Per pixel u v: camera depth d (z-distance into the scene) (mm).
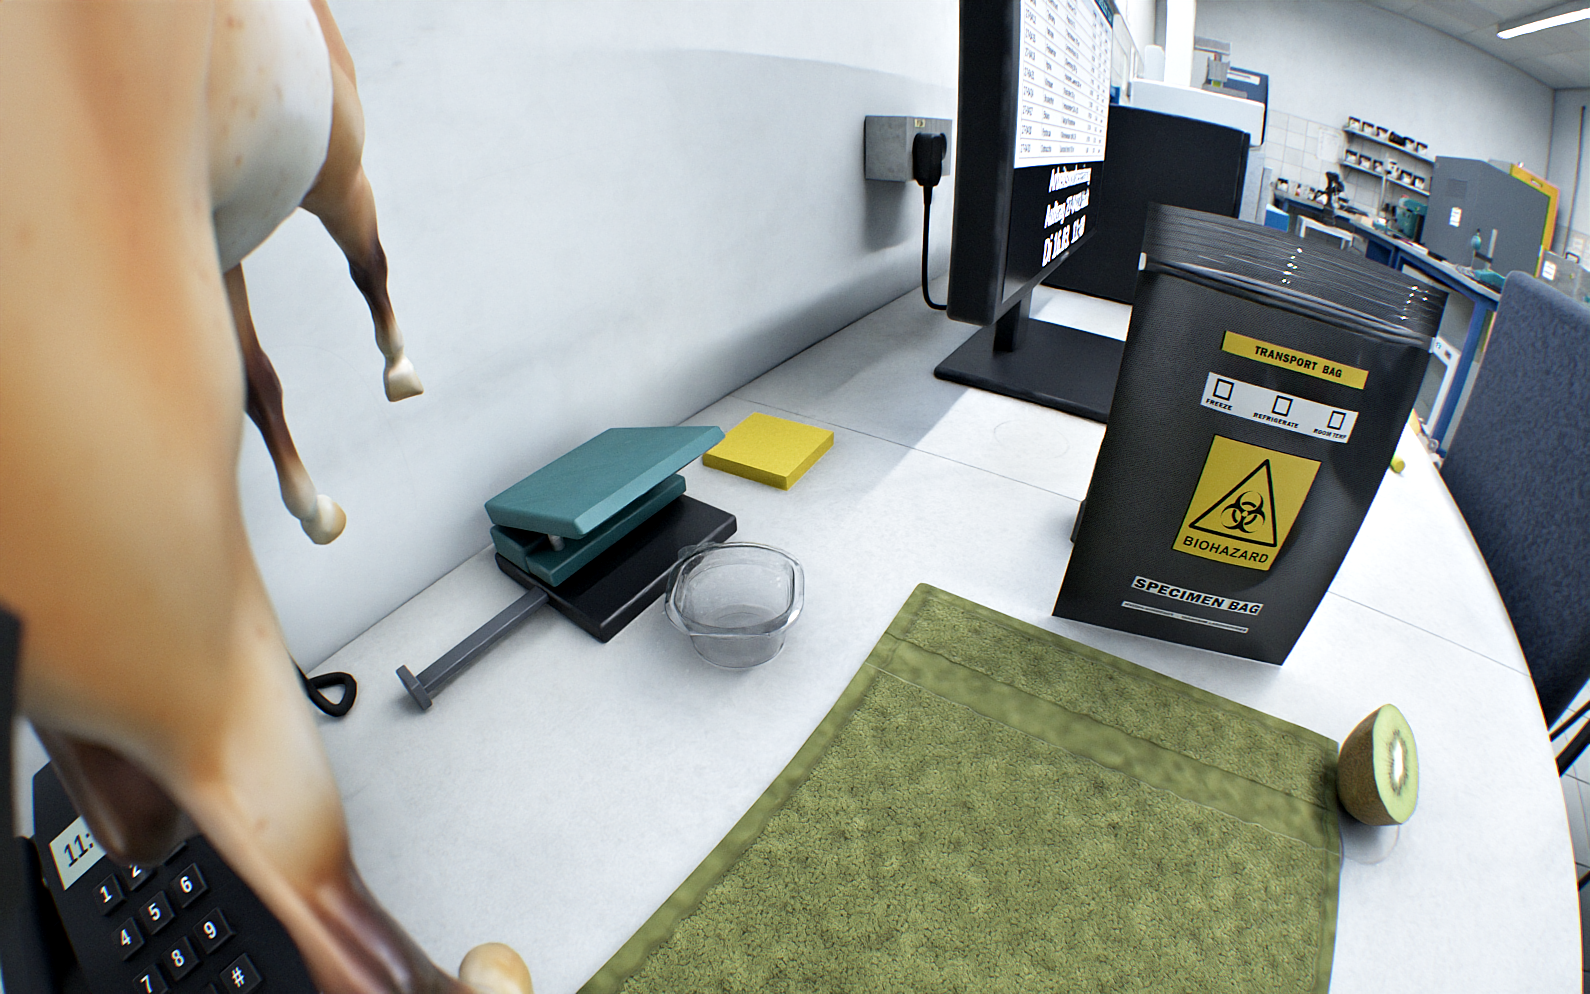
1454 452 421
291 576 278
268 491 256
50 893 103
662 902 205
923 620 320
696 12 379
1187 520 245
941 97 759
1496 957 93
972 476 440
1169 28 823
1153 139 673
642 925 193
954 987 169
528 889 206
